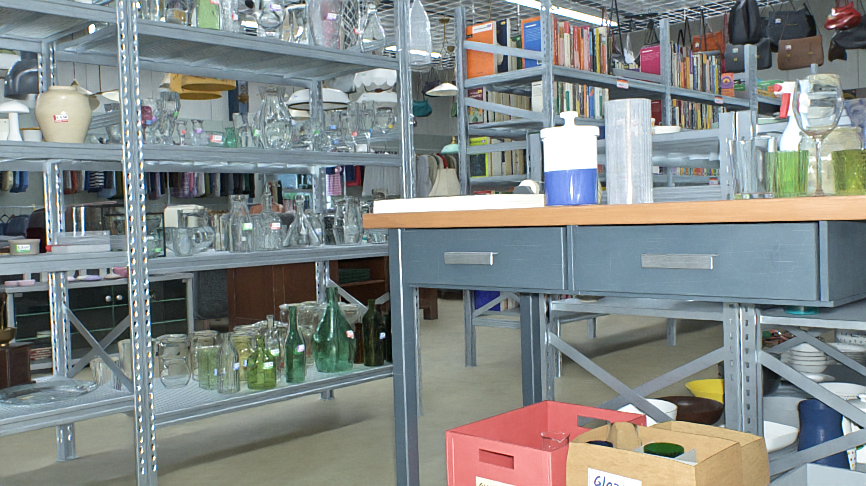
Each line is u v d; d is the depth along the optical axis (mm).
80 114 2657
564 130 1591
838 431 1985
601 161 2664
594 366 2310
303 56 3151
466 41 4631
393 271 1942
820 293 1301
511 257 1690
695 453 1767
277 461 2976
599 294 1592
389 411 3682
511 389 4057
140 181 2676
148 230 2835
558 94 4367
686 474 1583
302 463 2941
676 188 2120
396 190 6839
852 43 7579
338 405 3833
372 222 1923
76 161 3128
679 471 1591
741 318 2019
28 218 9220
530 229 1655
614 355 4908
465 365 4713
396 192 6837
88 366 5113
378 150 16091
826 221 1289
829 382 3323
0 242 5534
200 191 12741
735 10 7088
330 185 14865
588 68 4577
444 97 17635
